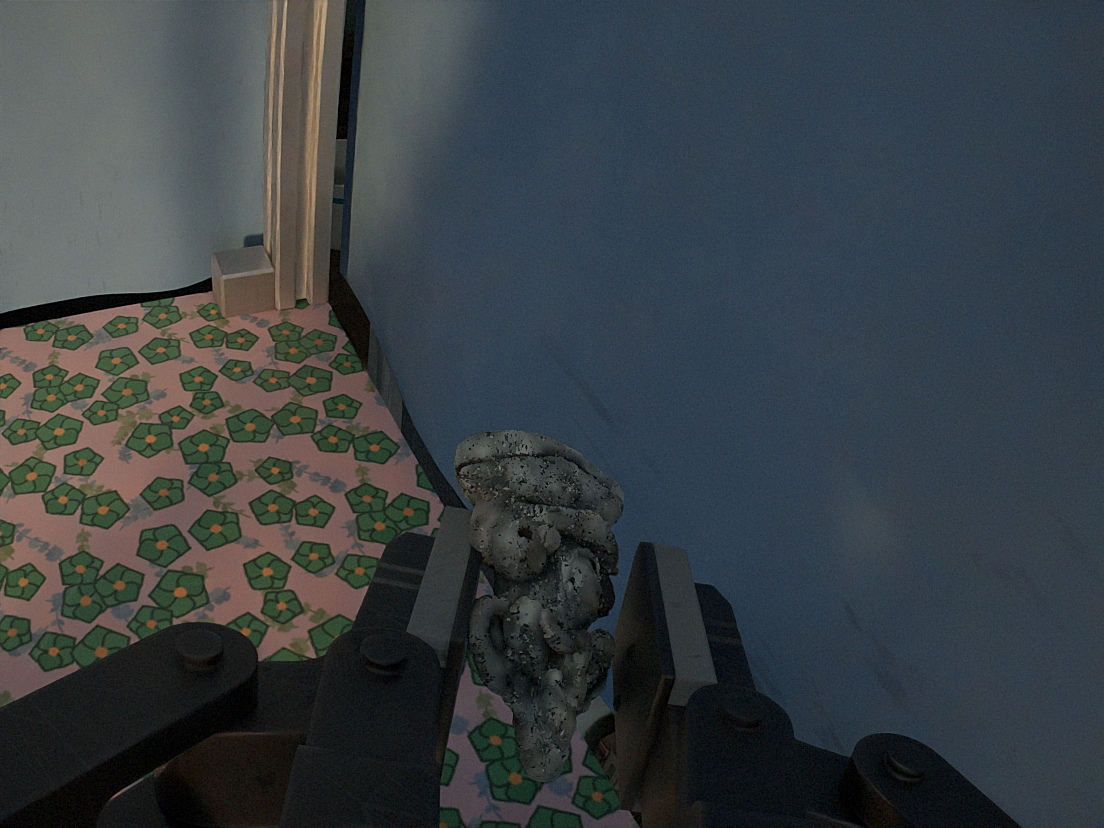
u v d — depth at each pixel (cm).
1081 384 13.6
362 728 7.8
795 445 20.9
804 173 18.5
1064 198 13.3
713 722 8.9
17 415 36.9
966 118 14.7
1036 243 14.0
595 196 26.0
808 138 18.2
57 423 37.2
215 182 44.3
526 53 27.2
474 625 10.6
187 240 44.9
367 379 43.7
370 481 38.6
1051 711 15.0
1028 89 13.4
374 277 44.8
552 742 11.1
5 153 36.9
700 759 8.3
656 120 22.7
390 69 37.1
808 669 21.9
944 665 17.4
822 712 21.5
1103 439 13.3
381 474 39.0
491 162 30.5
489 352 33.7
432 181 34.9
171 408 39.4
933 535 17.4
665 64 21.9
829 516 20.3
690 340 23.4
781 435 21.2
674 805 9.1
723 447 23.2
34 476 34.6
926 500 17.5
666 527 26.3
